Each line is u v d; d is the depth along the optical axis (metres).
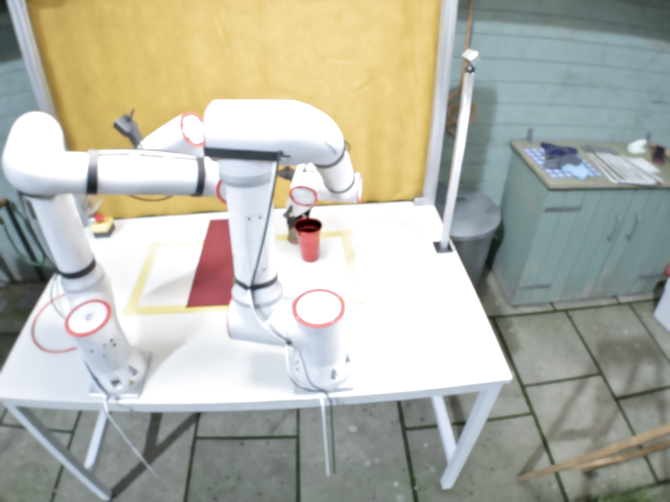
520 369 1.933
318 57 1.302
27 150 0.647
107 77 1.276
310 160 0.744
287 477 1.559
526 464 1.552
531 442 1.628
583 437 1.619
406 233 1.492
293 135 0.700
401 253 1.404
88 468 1.341
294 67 1.320
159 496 1.473
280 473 1.572
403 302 1.224
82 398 0.959
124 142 1.428
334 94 1.384
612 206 1.833
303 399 0.980
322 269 1.348
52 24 1.137
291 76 1.338
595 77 1.885
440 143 1.467
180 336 1.132
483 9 1.694
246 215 0.795
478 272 2.091
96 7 1.131
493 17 1.711
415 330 1.138
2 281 2.484
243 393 0.989
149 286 1.294
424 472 1.561
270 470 1.582
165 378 1.020
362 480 1.545
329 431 1.721
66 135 1.374
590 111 2.000
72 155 0.693
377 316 1.183
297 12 1.213
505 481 1.504
